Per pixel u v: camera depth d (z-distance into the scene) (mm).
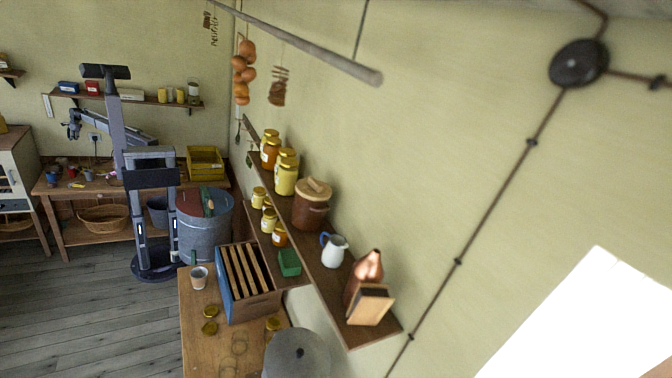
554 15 485
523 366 811
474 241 638
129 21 2279
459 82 648
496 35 570
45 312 2209
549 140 501
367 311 772
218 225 2213
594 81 442
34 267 2493
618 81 421
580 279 560
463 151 649
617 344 706
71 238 2593
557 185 495
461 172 657
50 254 2604
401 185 831
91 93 2317
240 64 1141
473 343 655
